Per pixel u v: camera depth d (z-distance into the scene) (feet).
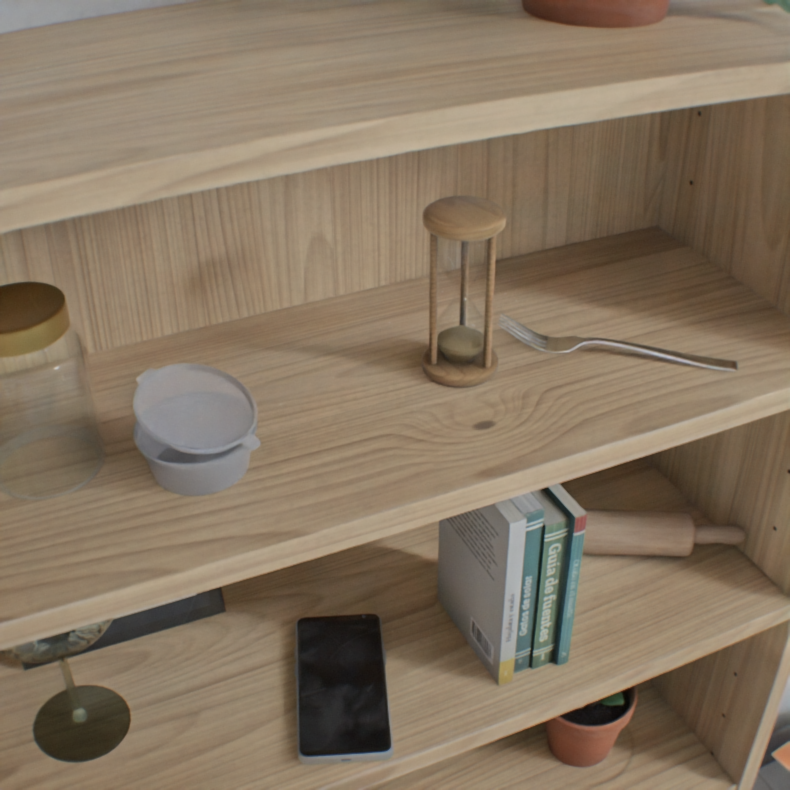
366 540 2.223
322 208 2.792
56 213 1.584
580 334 2.761
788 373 2.602
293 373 2.630
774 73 2.009
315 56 2.022
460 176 2.913
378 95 1.824
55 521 2.188
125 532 2.160
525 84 1.867
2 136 1.721
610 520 3.218
